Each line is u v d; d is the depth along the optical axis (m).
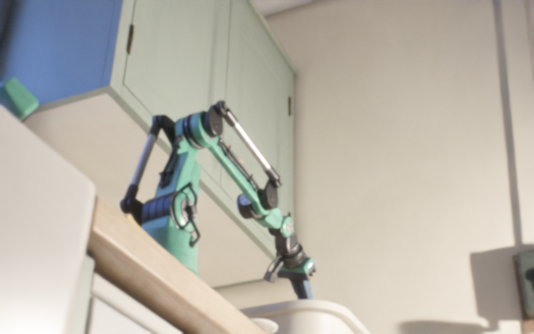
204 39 1.894
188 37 1.809
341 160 2.261
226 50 2.004
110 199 1.786
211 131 1.318
